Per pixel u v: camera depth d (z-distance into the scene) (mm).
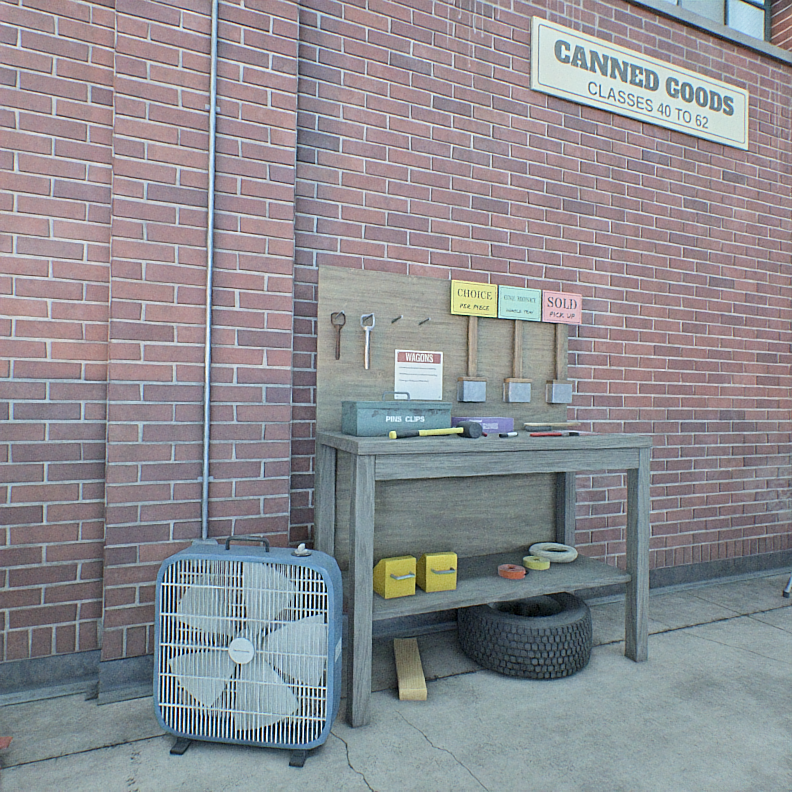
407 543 2223
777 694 1862
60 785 1374
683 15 2904
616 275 2766
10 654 1760
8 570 1763
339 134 2195
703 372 3009
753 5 3405
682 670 2019
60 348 1817
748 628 2407
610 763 1492
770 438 3220
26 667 1772
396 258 2290
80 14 1840
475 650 2024
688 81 2933
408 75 2312
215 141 1914
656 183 2868
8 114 1763
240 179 1951
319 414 2081
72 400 1834
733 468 3102
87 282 1851
